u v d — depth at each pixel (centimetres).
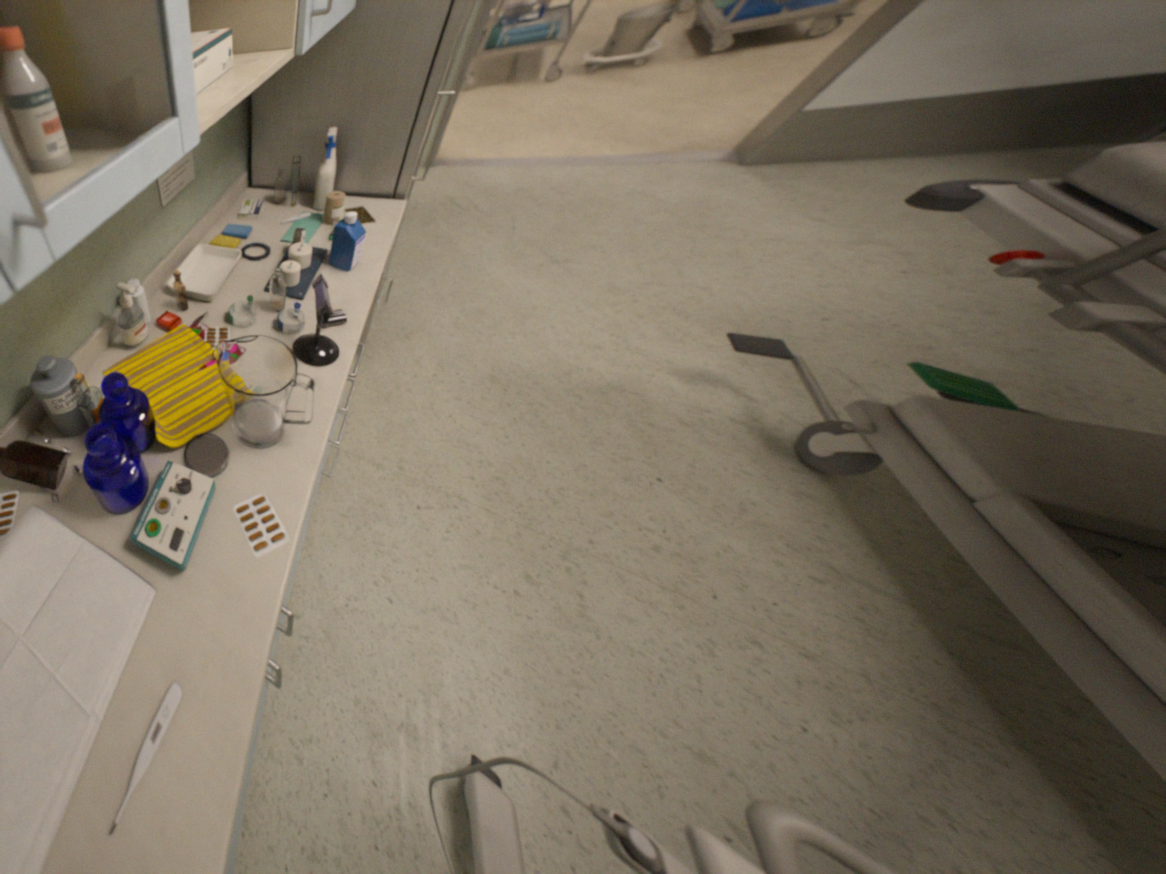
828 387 172.7
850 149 260.7
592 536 142.3
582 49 467.0
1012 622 130.5
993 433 128.5
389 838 107.0
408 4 115.9
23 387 88.9
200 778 53.0
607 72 411.8
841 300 198.9
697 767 112.9
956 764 115.5
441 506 151.2
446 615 130.5
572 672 122.0
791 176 261.1
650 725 116.5
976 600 133.0
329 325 102.6
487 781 101.9
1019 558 116.9
